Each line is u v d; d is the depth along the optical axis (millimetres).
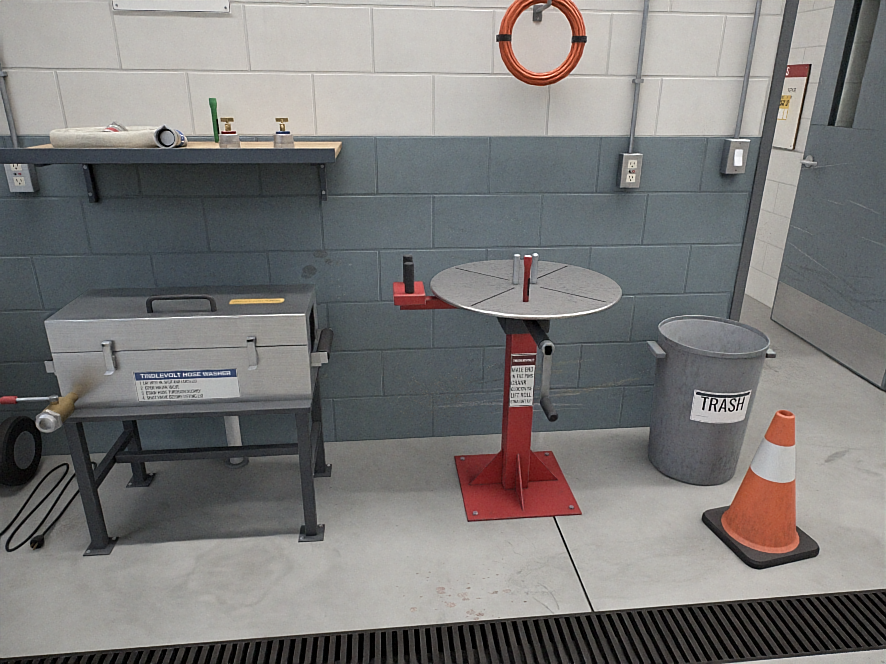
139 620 1727
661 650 1652
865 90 3156
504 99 2188
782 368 3327
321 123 2152
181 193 2185
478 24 2094
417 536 2060
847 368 3335
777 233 4153
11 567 1911
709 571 1923
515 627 1745
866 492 2308
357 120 2161
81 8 1957
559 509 2185
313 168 2202
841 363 3364
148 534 2056
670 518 2158
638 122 2266
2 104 2028
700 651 1650
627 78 2207
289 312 1838
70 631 1690
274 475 2373
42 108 2045
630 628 1718
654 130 2282
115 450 2105
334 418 2562
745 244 2472
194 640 1667
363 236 2307
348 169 2216
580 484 2338
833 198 3404
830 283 3440
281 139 1876
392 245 2331
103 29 1984
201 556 1963
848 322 3304
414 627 1713
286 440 2574
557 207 2346
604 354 2589
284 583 1860
